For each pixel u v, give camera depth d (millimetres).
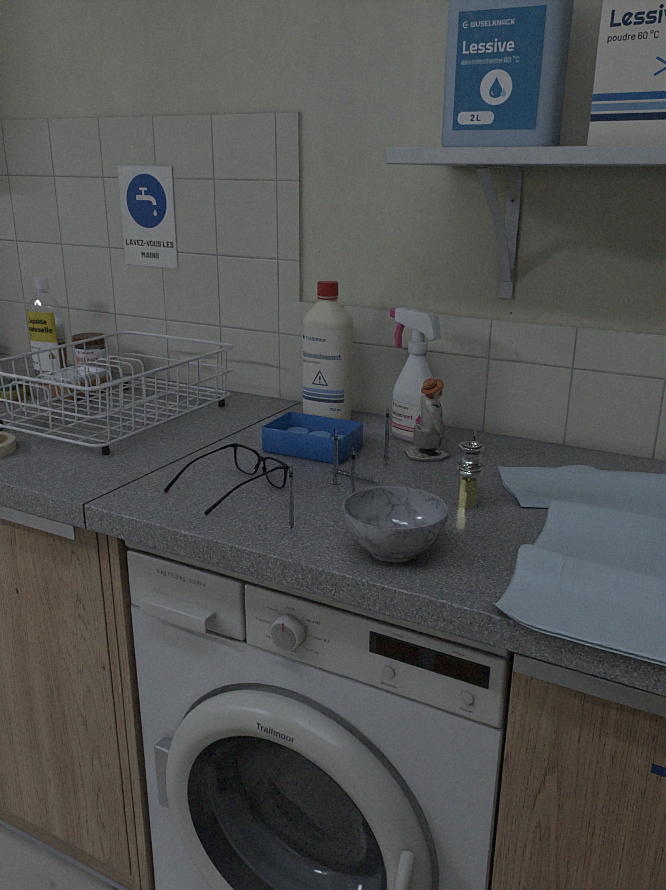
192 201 1613
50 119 1728
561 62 1086
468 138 1141
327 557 972
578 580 889
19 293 1937
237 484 1196
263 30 1437
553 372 1359
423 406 1293
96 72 1641
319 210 1489
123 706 1281
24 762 1476
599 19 1178
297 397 1632
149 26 1549
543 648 831
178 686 1211
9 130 1795
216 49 1494
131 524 1083
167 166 1614
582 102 1221
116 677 1265
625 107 1048
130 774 1329
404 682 991
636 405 1309
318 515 1091
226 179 1559
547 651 830
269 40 1437
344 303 1522
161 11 1526
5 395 1445
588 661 811
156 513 1092
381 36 1339
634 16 1013
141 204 1674
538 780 932
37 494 1161
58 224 1808
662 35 1004
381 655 995
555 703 890
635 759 863
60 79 1691
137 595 1188
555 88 1083
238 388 1699
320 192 1477
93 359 1722
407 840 1024
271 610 1064
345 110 1407
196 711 1161
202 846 1234
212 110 1536
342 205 1464
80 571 1230
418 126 1353
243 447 1230
